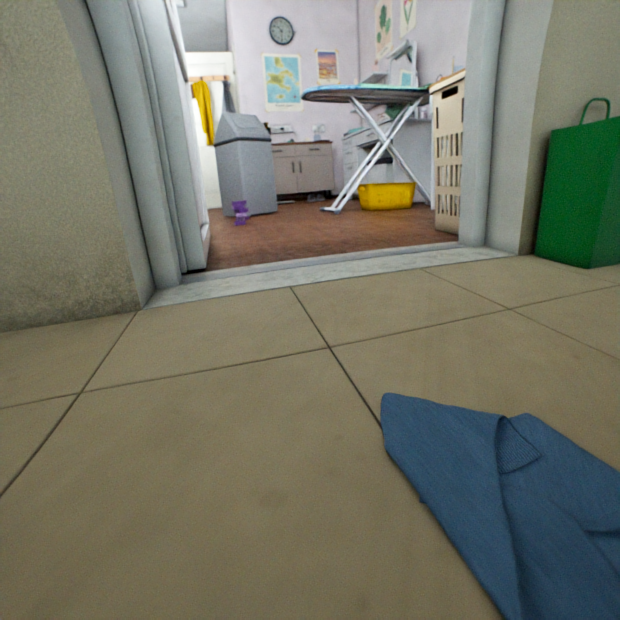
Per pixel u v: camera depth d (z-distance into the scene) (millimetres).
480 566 167
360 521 208
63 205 529
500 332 453
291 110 3928
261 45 3563
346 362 408
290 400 342
